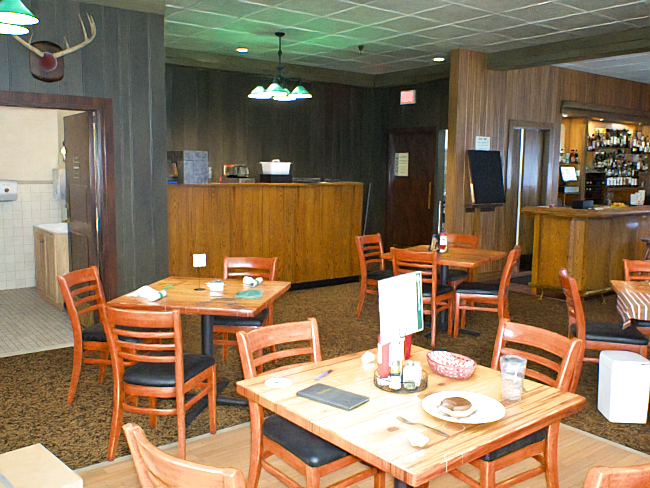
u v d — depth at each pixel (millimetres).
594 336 4167
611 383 3851
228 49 8208
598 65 9129
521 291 8009
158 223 5710
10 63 4843
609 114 10238
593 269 7525
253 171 9321
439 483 3109
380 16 6312
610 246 7715
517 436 1954
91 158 5443
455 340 5686
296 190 7704
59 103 5073
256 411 2655
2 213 7628
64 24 5050
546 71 9098
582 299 7441
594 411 4057
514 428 1948
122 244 5526
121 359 3277
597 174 10520
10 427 3704
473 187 8147
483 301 6006
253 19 6507
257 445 2671
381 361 2287
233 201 7182
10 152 7615
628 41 6793
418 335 5840
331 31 7040
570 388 4207
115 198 5446
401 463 1709
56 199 7993
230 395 4260
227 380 4434
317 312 6710
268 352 5252
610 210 7261
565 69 9384
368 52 8308
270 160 9484
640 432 3741
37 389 4330
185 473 1521
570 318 4513
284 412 2101
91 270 4333
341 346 5453
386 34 7165
